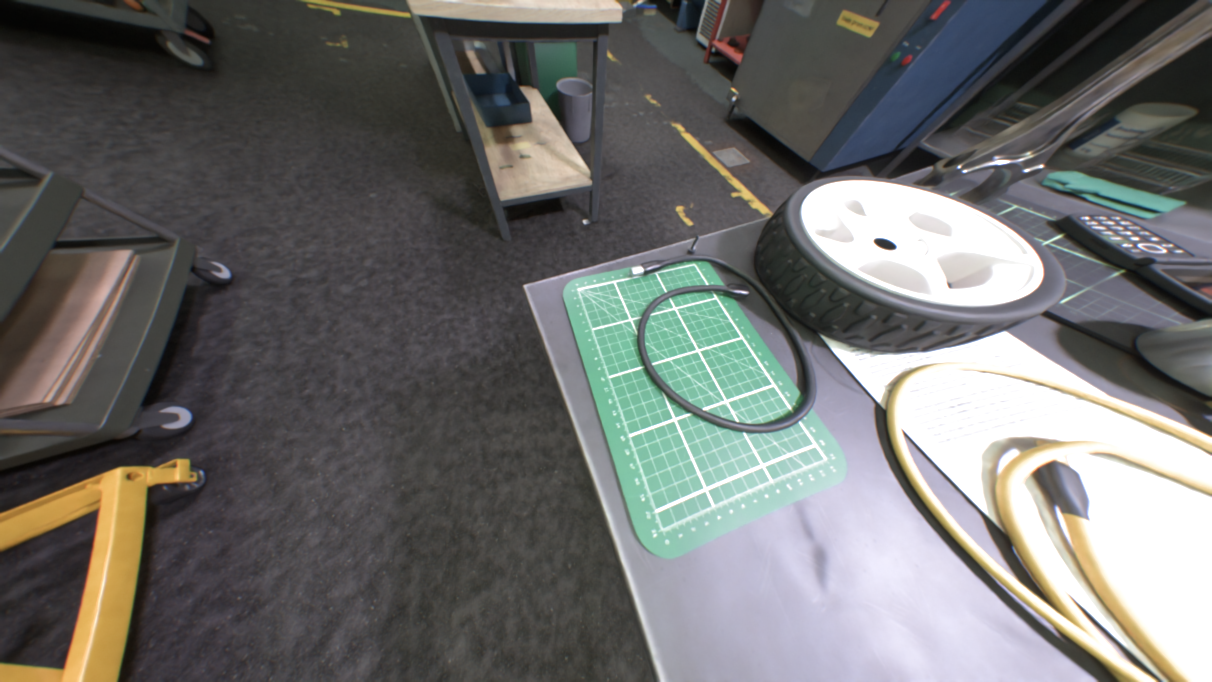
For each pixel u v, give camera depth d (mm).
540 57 1858
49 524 769
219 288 1196
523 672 739
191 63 1866
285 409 989
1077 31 1865
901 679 176
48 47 1783
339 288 1241
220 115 1721
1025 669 187
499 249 1445
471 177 1724
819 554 197
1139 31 1772
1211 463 257
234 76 1915
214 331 1108
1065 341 309
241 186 1481
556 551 845
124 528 742
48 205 894
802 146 1924
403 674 732
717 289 293
